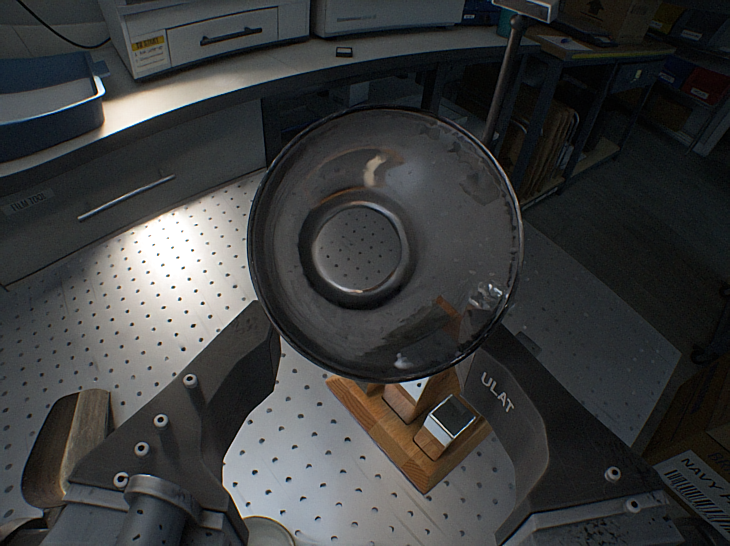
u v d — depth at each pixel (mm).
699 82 2701
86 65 676
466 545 329
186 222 586
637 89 2966
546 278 576
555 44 1154
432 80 998
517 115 1633
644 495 78
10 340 409
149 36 592
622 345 504
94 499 67
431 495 364
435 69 970
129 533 55
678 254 1888
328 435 398
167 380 414
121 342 437
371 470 377
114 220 654
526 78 2401
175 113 589
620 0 1318
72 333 432
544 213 1957
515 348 125
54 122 476
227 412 108
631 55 1458
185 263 532
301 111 1245
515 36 459
